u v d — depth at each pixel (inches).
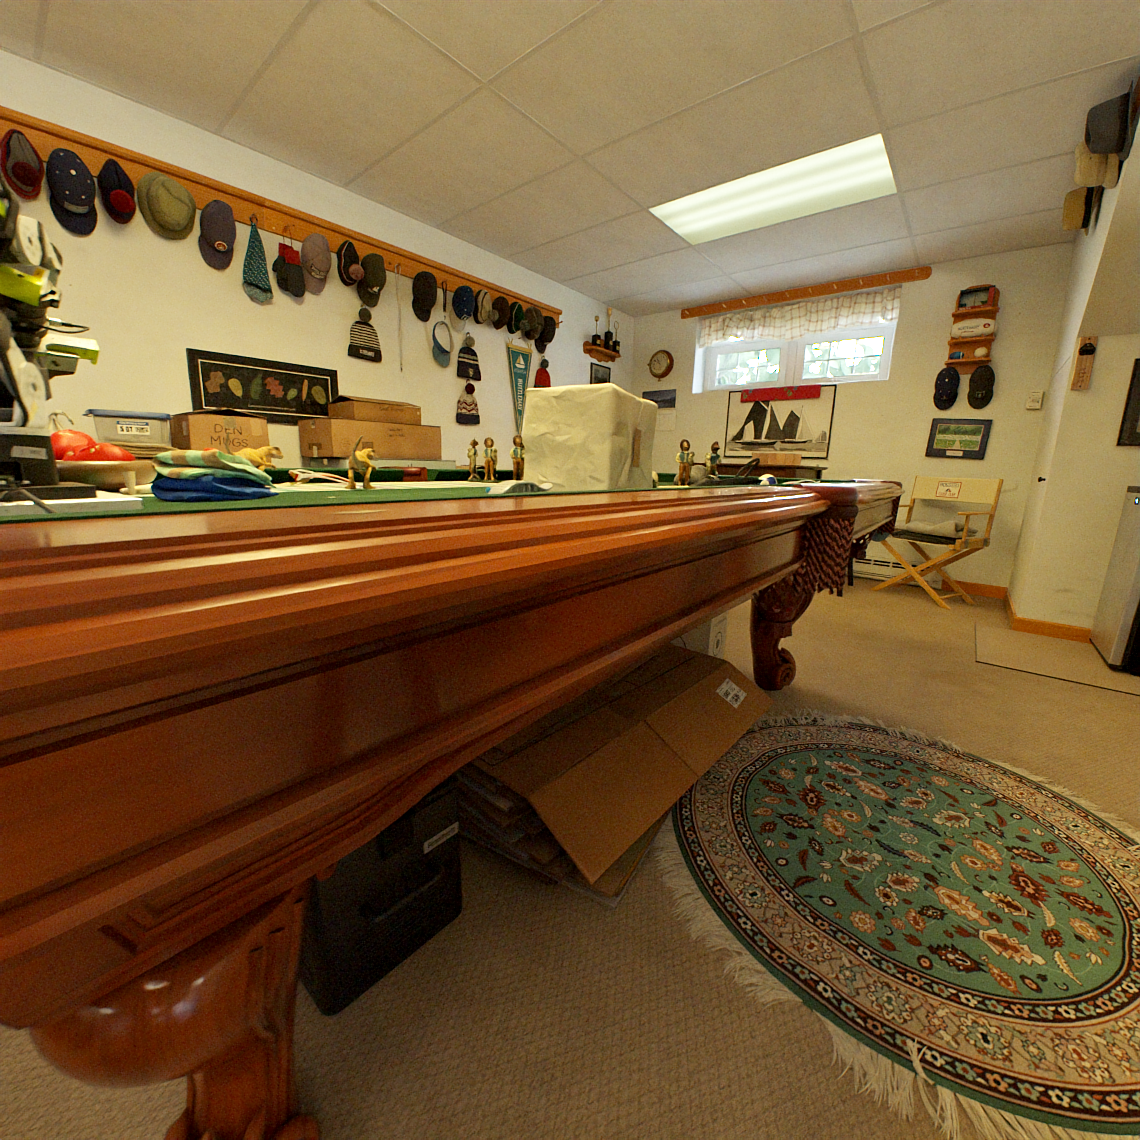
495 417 145.83
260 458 41.34
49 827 5.42
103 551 5.61
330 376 107.05
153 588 5.46
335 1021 27.75
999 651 90.66
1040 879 38.41
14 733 4.96
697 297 166.35
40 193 69.37
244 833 6.99
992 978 30.52
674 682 57.32
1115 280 80.27
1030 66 63.88
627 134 83.92
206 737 6.59
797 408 158.44
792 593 34.86
